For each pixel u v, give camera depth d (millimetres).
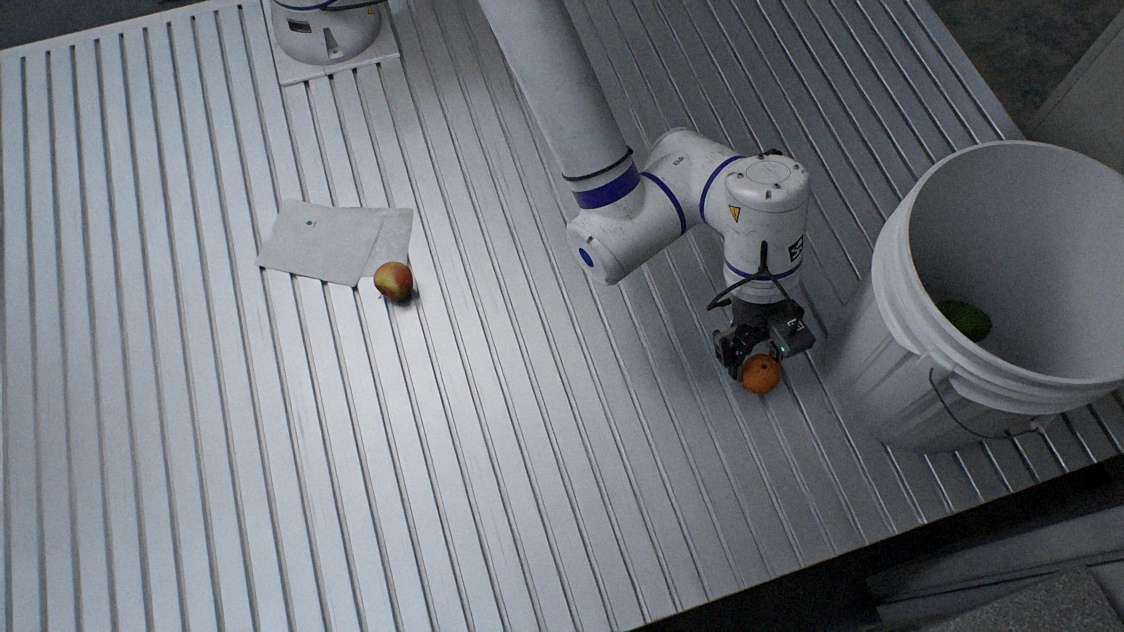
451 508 1069
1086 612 970
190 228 1266
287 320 1193
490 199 1282
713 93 1369
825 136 1326
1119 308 908
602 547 1045
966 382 843
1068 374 969
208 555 1048
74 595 1029
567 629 1002
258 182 1302
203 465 1112
